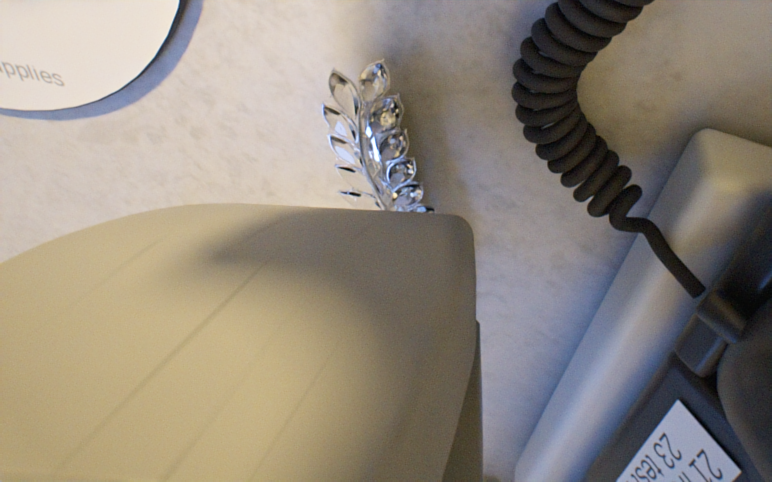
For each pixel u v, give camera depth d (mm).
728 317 140
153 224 133
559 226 190
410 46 170
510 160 182
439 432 89
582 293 203
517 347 228
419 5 162
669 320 169
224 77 196
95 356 92
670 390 168
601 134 168
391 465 72
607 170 156
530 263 203
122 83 205
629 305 171
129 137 225
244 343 92
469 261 124
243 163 216
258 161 213
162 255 118
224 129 209
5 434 81
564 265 199
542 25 145
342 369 86
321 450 73
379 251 114
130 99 214
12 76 219
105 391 85
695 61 149
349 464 71
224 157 217
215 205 152
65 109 226
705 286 160
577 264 197
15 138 244
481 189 191
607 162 158
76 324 100
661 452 176
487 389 248
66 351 94
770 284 138
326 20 173
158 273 112
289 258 113
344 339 91
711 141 148
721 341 151
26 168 254
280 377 85
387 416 77
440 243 117
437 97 177
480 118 176
